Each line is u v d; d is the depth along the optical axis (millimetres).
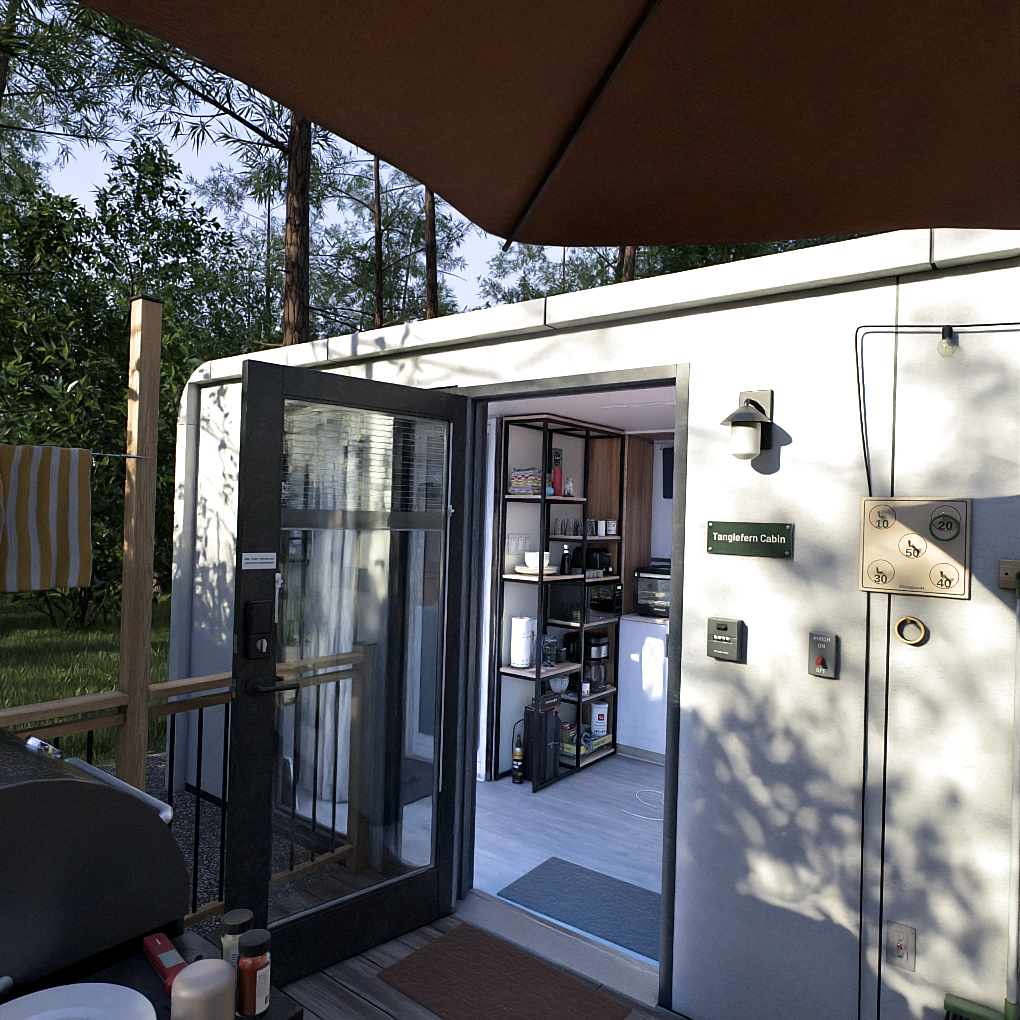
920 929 1949
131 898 1155
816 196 1184
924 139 1085
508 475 4424
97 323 12597
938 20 927
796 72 1006
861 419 2048
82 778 1128
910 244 1942
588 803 4051
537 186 1237
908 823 1972
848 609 2076
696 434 2365
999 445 1869
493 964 2569
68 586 2216
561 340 2692
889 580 2002
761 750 2215
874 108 1046
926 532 1951
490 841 3544
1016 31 938
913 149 1100
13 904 1026
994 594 1868
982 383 1895
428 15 857
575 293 2579
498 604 4372
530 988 2445
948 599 1929
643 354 2488
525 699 4605
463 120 1028
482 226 1320
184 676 4165
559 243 1356
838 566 2095
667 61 1013
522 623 4331
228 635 3958
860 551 2048
